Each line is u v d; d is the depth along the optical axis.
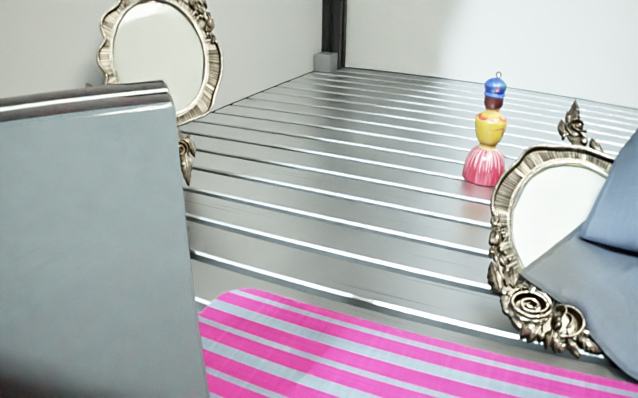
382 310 0.319
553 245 0.315
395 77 0.985
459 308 0.312
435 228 0.410
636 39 0.804
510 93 0.892
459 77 0.974
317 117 0.701
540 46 0.886
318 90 0.856
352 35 1.032
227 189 0.473
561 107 0.816
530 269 0.302
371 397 0.241
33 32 0.422
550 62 0.889
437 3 0.935
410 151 0.580
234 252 0.371
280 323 0.293
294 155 0.560
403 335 0.284
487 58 0.937
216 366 0.258
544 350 0.281
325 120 0.688
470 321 0.300
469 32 0.932
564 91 0.897
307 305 0.310
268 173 0.511
